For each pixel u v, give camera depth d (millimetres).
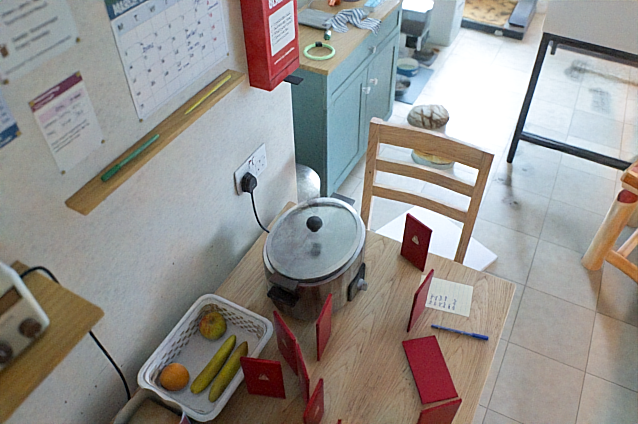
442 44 3970
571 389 1971
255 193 1509
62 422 1043
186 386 1213
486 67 3742
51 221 856
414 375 1224
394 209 2696
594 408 1912
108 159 932
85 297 993
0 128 712
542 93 3494
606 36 2239
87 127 860
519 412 1911
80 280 966
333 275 1272
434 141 1604
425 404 1181
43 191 821
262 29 1151
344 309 1372
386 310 1368
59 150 822
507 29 4032
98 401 1136
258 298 1399
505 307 1369
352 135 2614
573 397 1947
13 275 630
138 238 1087
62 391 1014
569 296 2289
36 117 761
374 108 2794
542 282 2348
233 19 1132
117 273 1060
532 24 4274
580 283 2340
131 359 1205
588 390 1966
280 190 1659
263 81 1255
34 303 675
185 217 1223
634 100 3443
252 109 1337
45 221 844
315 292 1241
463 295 1398
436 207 1742
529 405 1930
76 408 1072
